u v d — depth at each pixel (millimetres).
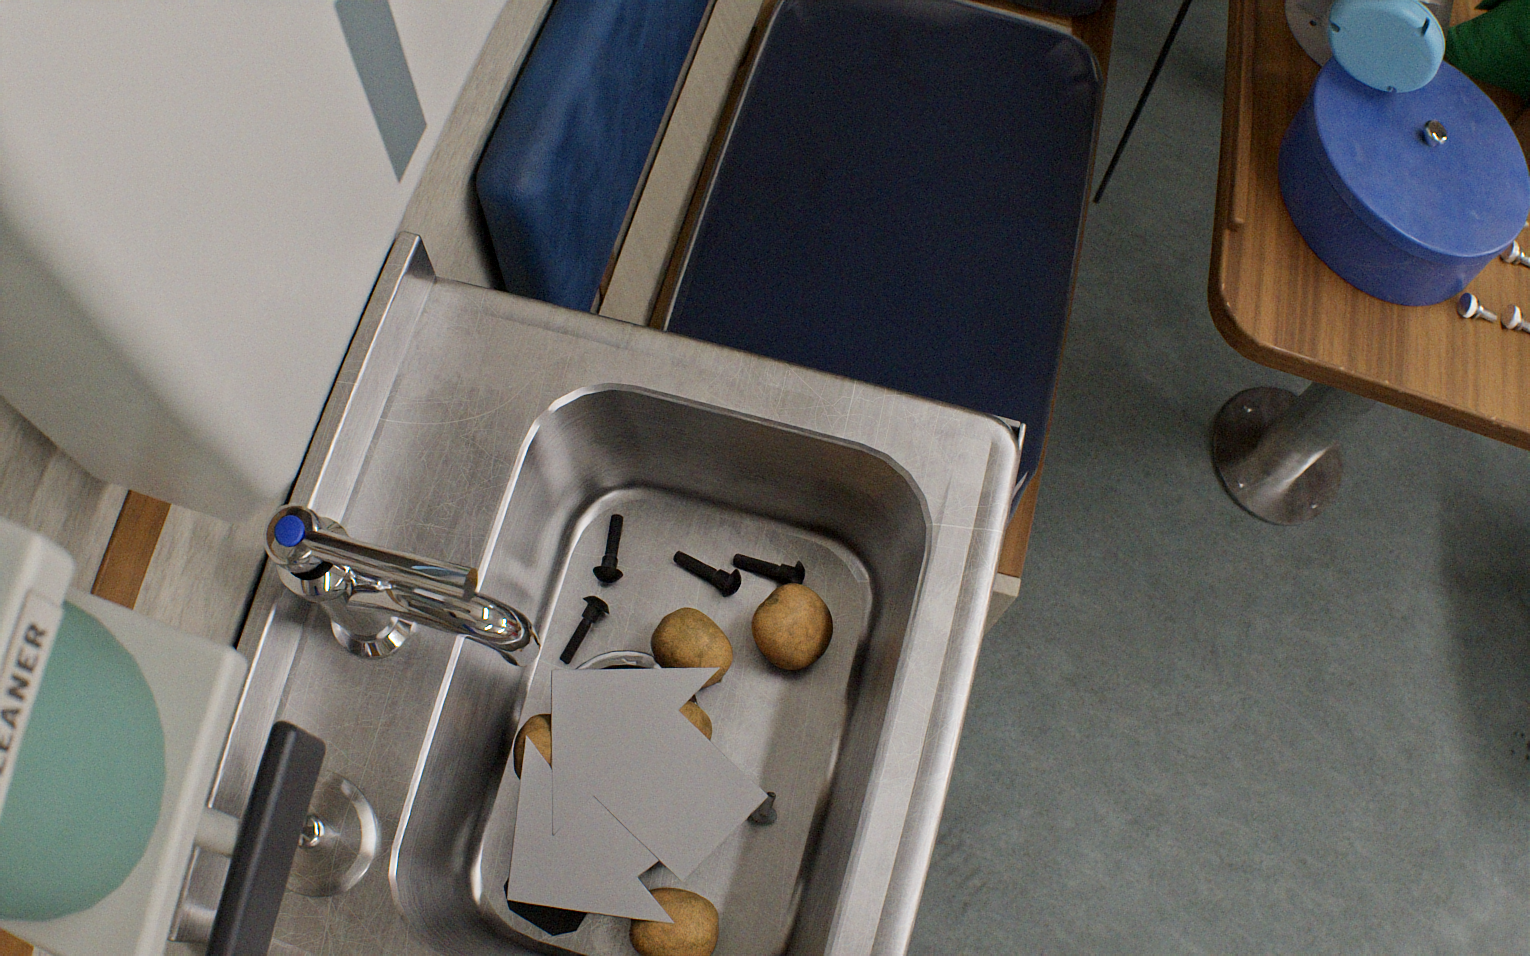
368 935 592
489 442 688
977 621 662
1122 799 1487
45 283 237
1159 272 1748
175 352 281
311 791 390
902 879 614
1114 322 1716
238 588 595
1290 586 1591
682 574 793
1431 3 767
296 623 635
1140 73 1877
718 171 1233
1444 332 893
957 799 1483
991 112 1265
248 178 291
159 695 334
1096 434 1656
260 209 302
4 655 224
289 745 367
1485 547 1621
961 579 672
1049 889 1446
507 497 680
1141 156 1819
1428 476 1656
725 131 1325
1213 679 1544
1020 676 1539
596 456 766
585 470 772
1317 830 1477
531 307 716
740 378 707
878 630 756
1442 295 884
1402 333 890
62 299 243
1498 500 1648
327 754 624
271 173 302
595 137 870
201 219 274
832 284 1186
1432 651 1565
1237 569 1597
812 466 730
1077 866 1457
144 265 254
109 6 210
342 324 376
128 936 308
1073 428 1657
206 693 335
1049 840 1468
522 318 714
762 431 708
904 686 650
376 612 566
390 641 638
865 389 706
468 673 670
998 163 1243
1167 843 1469
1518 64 932
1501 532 1631
